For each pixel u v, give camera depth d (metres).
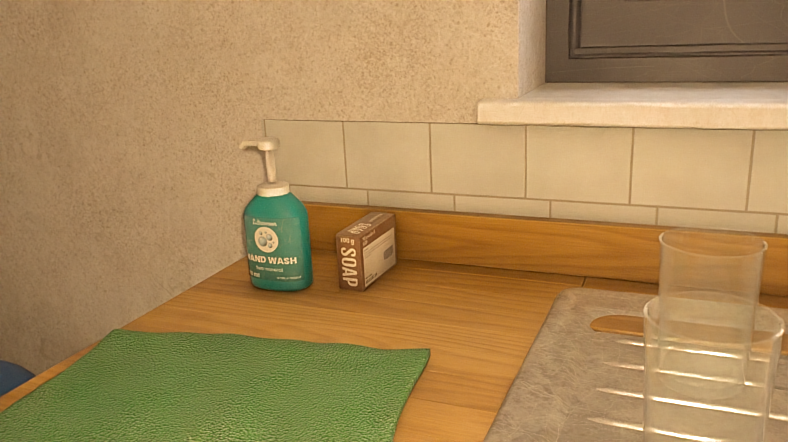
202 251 1.009
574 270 0.783
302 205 0.770
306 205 0.895
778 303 0.692
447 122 0.813
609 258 0.764
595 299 0.716
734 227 0.720
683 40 0.803
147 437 0.515
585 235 0.767
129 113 0.989
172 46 0.930
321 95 0.865
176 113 0.958
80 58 0.995
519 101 0.748
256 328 0.694
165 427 0.526
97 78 0.994
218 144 0.946
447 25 0.781
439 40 0.789
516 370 0.592
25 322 1.206
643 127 0.708
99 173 1.043
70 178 1.069
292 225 0.756
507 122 0.755
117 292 1.100
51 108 1.044
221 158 0.950
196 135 0.956
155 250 1.044
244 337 0.657
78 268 1.118
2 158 1.114
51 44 1.009
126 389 0.578
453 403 0.548
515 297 0.736
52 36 1.004
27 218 1.131
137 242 1.053
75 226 1.094
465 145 0.806
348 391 0.558
